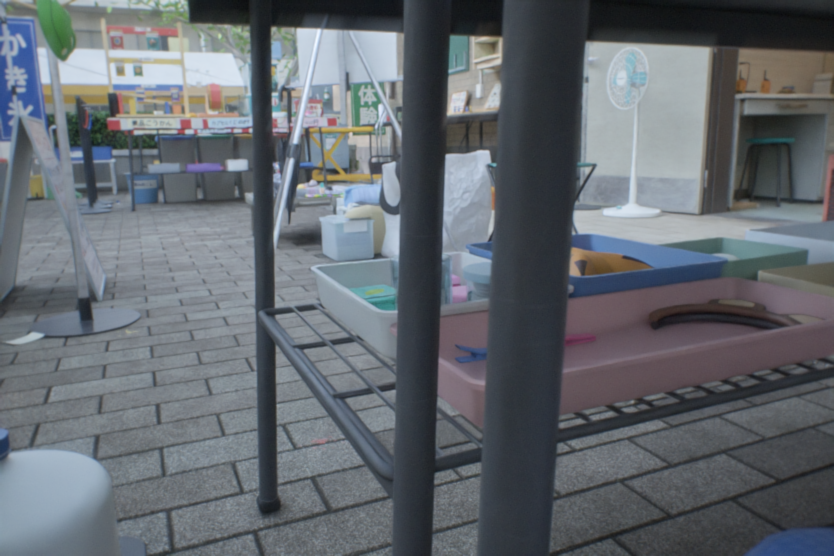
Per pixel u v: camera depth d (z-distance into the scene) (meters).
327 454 1.019
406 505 0.380
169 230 3.797
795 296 0.663
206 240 3.361
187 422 1.148
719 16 1.046
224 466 0.987
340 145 7.637
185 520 0.848
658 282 0.701
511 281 0.200
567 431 0.450
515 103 0.192
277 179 3.041
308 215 4.423
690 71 3.843
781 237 0.966
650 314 0.659
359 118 7.885
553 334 0.203
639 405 1.178
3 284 2.097
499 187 0.201
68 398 1.271
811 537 0.252
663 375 0.496
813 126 4.339
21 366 1.466
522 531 0.213
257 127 0.766
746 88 4.696
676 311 0.676
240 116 5.242
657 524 0.815
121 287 2.273
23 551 0.572
